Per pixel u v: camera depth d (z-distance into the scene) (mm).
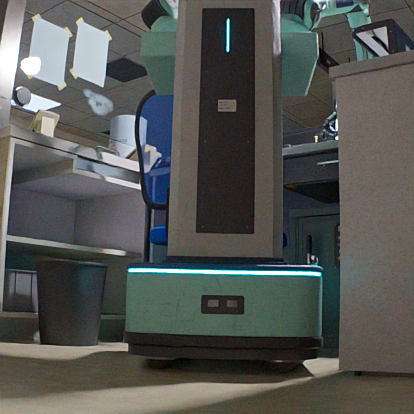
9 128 1993
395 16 4807
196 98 1414
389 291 1212
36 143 2088
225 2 1459
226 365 1454
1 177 1978
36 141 2081
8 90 2217
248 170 1369
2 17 2232
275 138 1387
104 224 2703
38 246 2148
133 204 2599
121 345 1975
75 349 1722
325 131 2261
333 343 1983
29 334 2023
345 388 1042
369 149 1297
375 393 968
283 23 1673
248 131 1387
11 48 2238
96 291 1892
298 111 7572
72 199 2835
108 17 5079
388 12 4748
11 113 7871
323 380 1164
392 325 1194
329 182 2038
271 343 1250
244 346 1253
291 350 1255
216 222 1352
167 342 1267
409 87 1253
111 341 2137
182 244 1351
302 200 2717
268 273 1288
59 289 1830
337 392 997
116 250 2387
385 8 4681
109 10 4943
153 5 1729
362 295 1252
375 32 1396
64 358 1447
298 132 3017
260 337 1256
